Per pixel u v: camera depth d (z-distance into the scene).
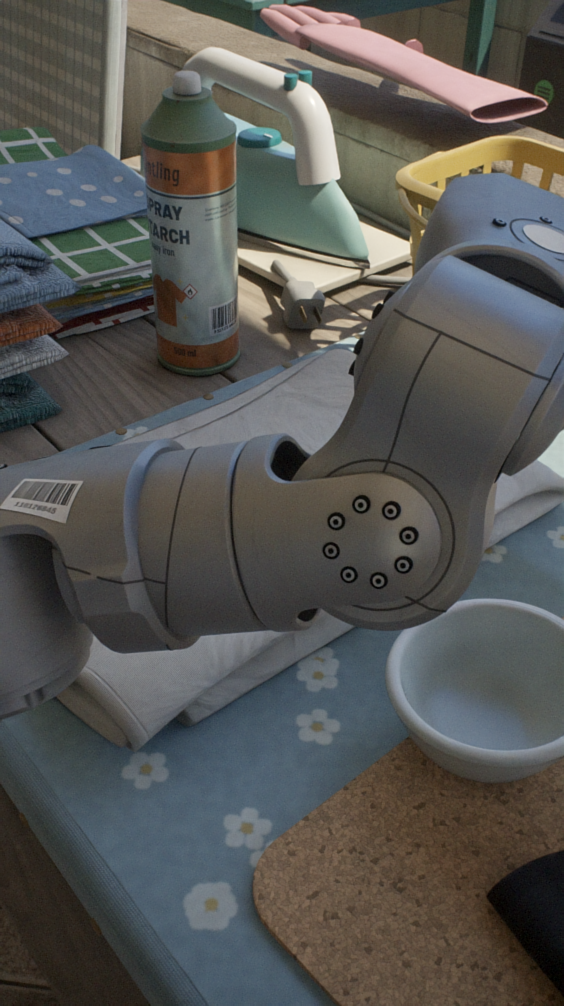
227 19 2.396
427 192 0.712
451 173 0.777
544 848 0.445
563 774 0.475
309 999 0.396
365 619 0.280
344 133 1.016
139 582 0.287
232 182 0.700
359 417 0.266
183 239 0.705
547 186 0.793
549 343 0.251
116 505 0.286
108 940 0.439
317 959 0.405
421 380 0.254
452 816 0.457
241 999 0.396
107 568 0.286
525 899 0.410
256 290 0.890
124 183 0.931
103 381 0.771
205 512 0.282
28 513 0.292
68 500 0.292
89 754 0.487
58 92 1.265
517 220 0.322
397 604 0.276
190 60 0.949
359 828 0.452
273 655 0.520
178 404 0.747
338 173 0.879
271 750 0.490
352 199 1.042
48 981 1.108
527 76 2.219
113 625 0.296
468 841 0.447
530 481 0.615
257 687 0.521
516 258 0.285
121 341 0.819
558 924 0.400
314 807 0.465
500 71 2.929
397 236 0.983
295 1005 0.395
